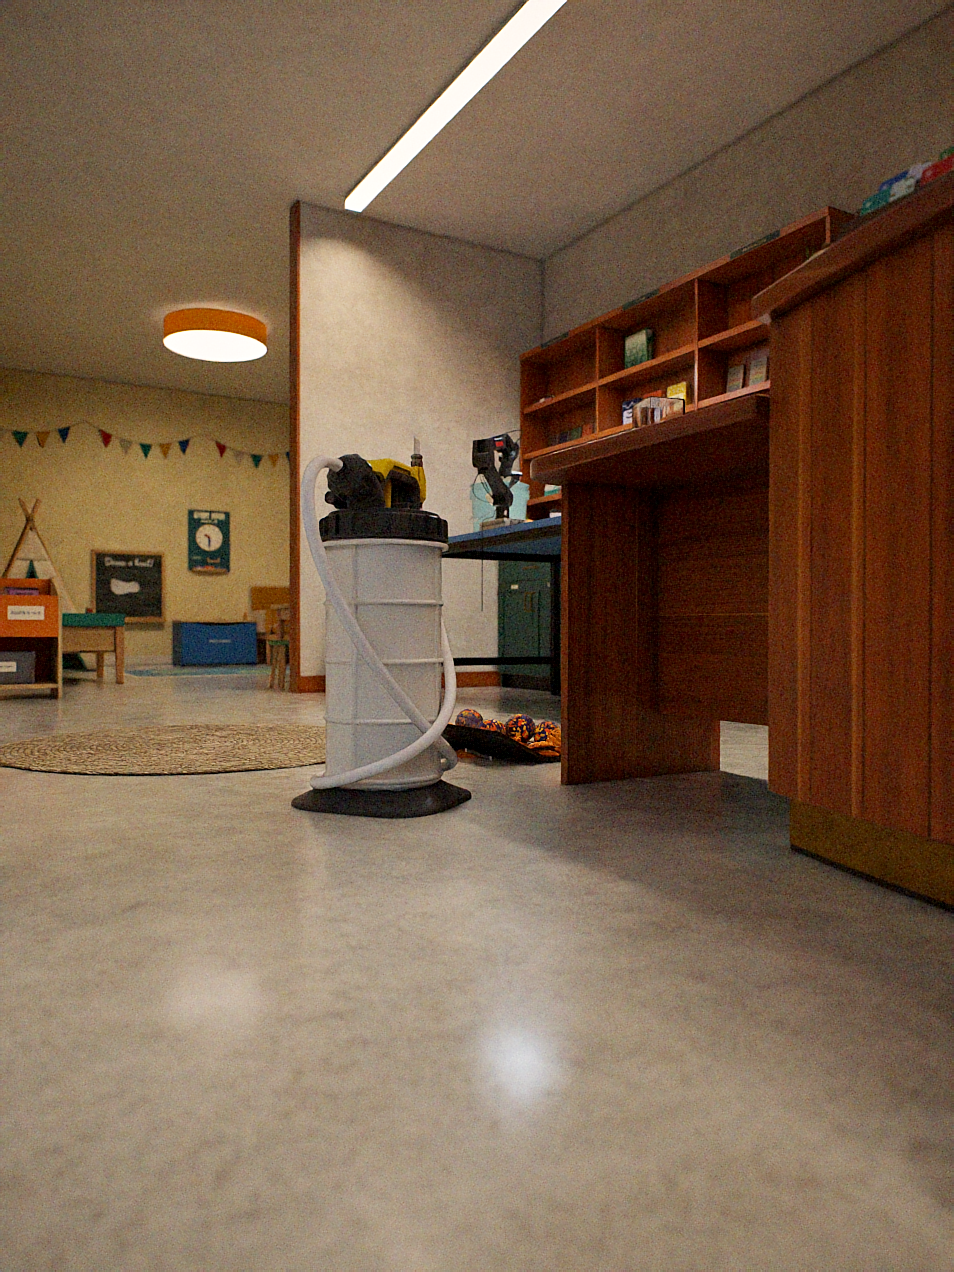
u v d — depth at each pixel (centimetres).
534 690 553.4
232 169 488.8
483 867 141.5
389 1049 80.1
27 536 812.4
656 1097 72.0
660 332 504.2
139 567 919.9
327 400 534.0
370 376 547.4
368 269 546.2
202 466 951.4
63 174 494.4
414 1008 88.8
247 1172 61.9
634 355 514.8
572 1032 83.6
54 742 289.6
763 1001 90.6
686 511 220.9
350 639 185.8
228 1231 55.9
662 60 394.7
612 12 364.0
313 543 165.5
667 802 194.9
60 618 479.2
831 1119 68.8
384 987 94.0
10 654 474.4
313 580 530.6
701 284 452.7
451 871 139.1
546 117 438.7
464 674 580.5
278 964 100.4
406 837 161.8
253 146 465.4
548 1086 73.7
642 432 172.7
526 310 602.5
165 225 556.7
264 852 150.8
